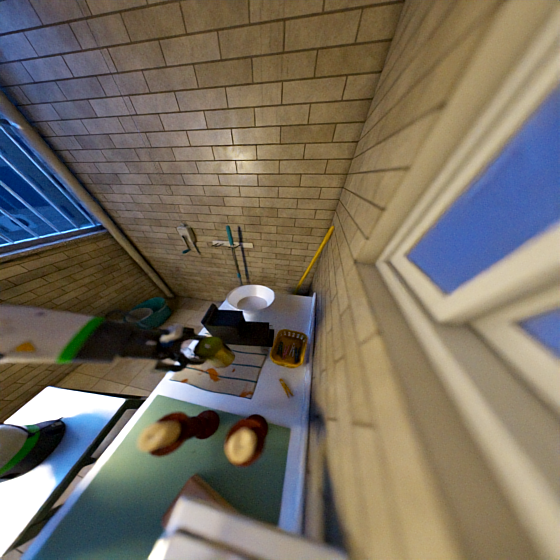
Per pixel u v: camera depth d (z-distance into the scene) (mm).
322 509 237
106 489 353
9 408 1030
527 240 131
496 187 163
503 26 139
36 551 295
